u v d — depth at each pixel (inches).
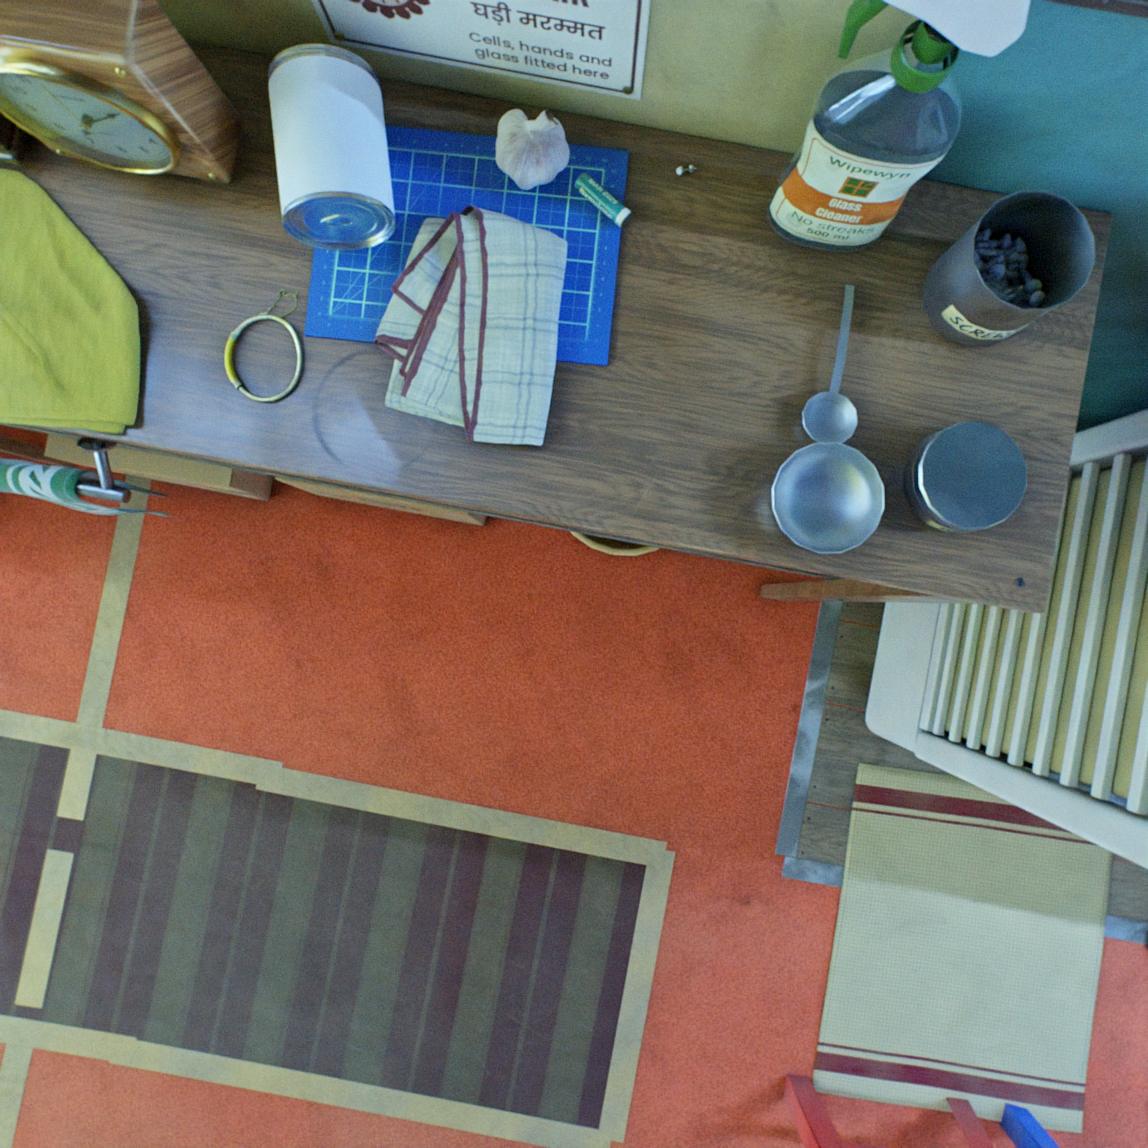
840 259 24.56
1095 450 33.60
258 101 24.68
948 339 24.34
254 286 24.47
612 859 56.51
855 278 24.54
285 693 56.90
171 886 56.35
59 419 24.06
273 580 57.19
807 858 56.55
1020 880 56.44
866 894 56.38
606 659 57.06
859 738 56.86
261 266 24.49
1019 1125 54.13
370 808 56.57
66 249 24.30
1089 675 31.42
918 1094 55.90
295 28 23.25
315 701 56.89
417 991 56.14
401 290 23.80
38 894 56.30
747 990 56.25
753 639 57.14
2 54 19.28
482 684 56.97
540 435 23.89
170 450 24.34
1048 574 24.23
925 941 56.28
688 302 24.49
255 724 56.81
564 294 24.35
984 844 56.52
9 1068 55.86
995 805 56.62
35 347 23.94
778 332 24.47
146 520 57.31
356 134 21.67
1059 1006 56.14
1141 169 22.47
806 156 20.65
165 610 57.09
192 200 24.56
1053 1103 55.90
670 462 24.31
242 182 24.59
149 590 57.13
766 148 24.72
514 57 22.56
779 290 24.52
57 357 24.00
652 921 56.34
